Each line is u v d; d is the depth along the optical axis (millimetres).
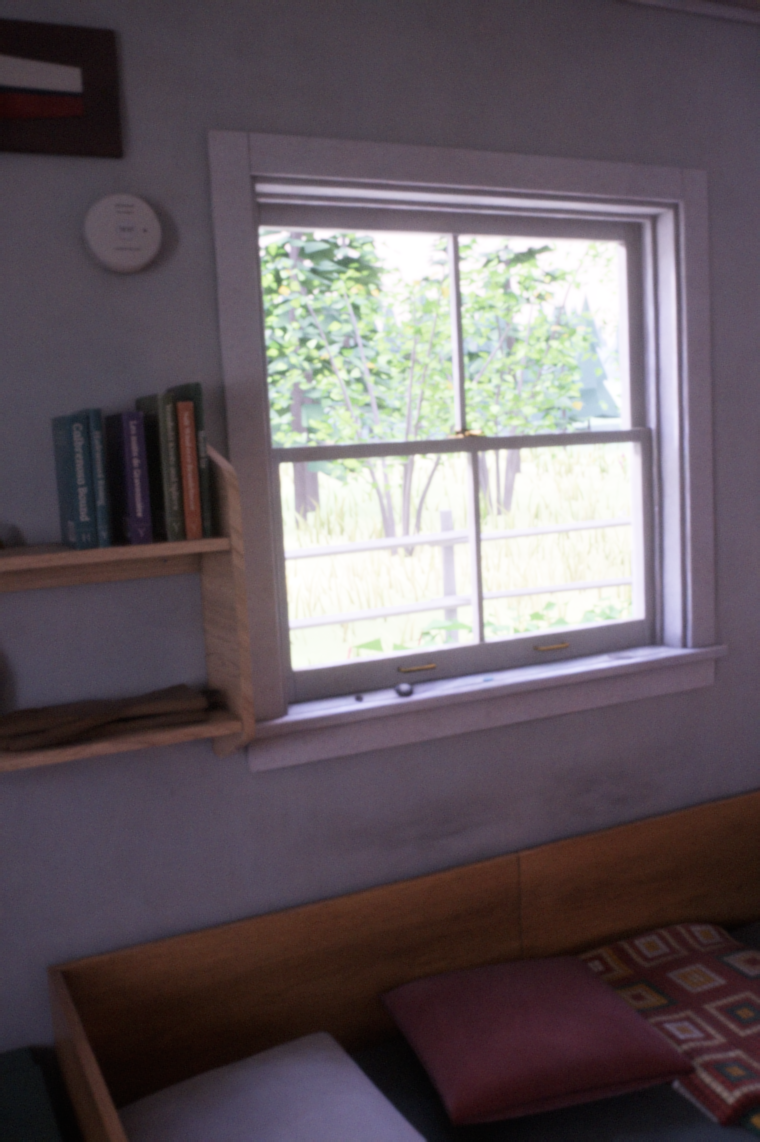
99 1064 1782
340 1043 1980
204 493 1641
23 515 1687
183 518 1630
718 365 2277
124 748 1597
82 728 1574
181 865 1852
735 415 2310
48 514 1703
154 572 1770
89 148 1664
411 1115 1725
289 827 1935
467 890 2073
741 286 2286
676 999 1977
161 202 1736
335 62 1844
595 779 2231
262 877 1921
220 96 1762
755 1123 1642
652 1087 1764
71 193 1674
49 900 1758
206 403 1799
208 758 1857
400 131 1909
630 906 2257
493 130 1991
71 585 1729
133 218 1680
